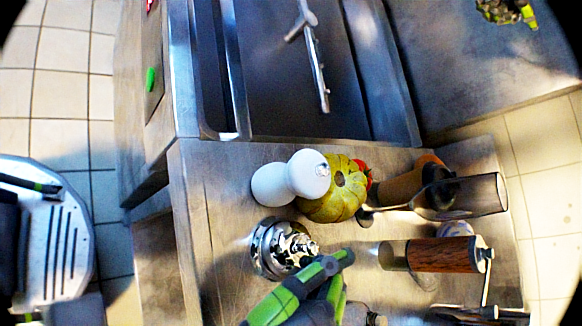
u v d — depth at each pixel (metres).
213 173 0.317
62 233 0.673
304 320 0.187
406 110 0.674
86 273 0.688
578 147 0.479
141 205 0.644
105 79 1.048
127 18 0.671
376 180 0.521
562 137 0.507
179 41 0.330
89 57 1.023
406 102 0.685
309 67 0.674
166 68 0.327
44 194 0.659
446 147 0.697
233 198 0.326
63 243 0.669
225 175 0.326
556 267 0.515
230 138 0.351
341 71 0.759
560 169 0.513
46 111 0.892
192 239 0.274
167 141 0.330
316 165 0.279
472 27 0.571
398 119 0.724
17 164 0.633
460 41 0.596
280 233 0.306
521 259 0.578
